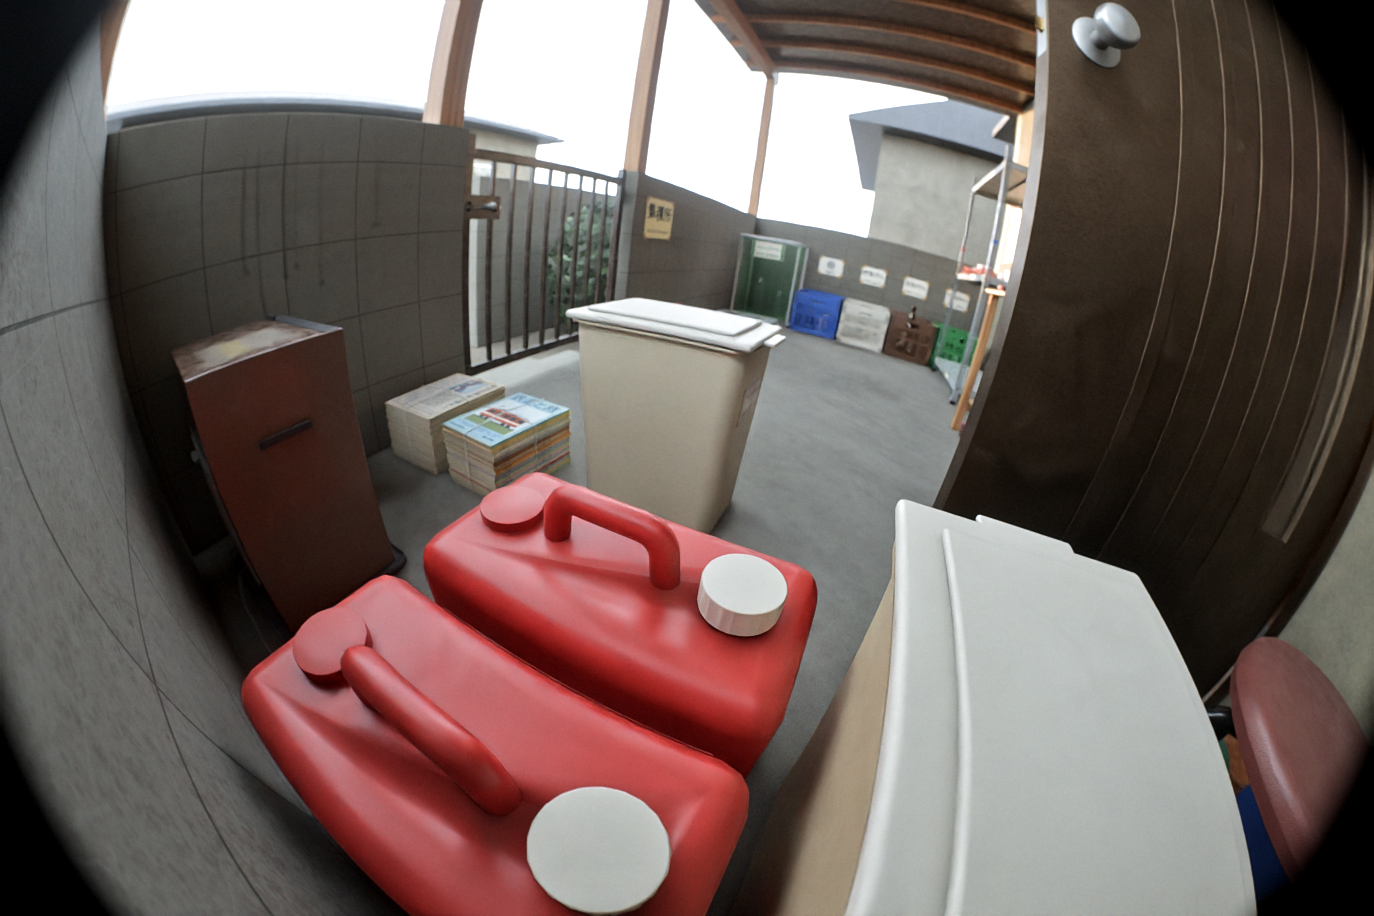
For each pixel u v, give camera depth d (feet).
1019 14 3.632
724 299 11.434
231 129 1.185
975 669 0.520
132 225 0.826
